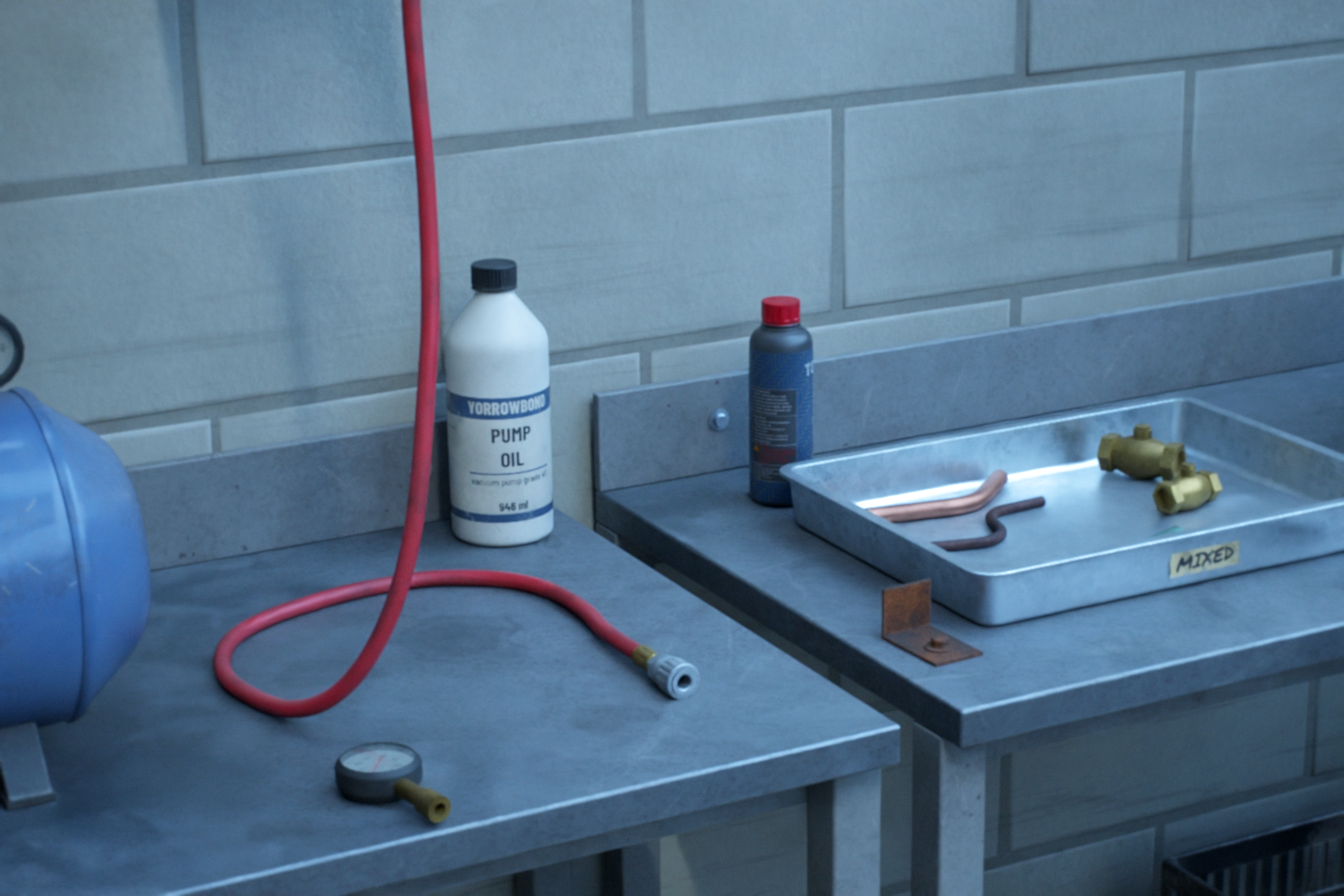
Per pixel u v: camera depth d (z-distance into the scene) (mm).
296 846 1733
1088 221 2625
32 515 1749
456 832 1757
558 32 2309
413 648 2060
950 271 2564
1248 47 2662
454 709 1945
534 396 2249
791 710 1935
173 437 2238
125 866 1709
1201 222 2691
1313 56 2706
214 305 2226
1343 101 2738
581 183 2356
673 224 2410
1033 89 2555
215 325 2230
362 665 1882
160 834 1753
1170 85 2630
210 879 1689
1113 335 2644
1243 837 2789
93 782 1832
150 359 2211
